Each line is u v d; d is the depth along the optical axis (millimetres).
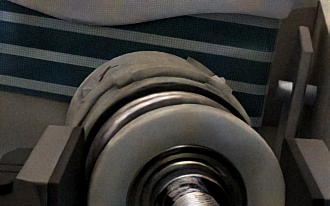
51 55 555
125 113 162
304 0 535
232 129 148
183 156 150
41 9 545
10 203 114
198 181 145
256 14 517
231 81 537
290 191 145
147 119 147
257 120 543
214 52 533
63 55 553
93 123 170
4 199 115
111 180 149
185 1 525
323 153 145
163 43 538
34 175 129
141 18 533
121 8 534
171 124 147
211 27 528
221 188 146
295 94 544
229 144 149
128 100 168
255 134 149
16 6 549
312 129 542
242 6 518
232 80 537
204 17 527
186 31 532
